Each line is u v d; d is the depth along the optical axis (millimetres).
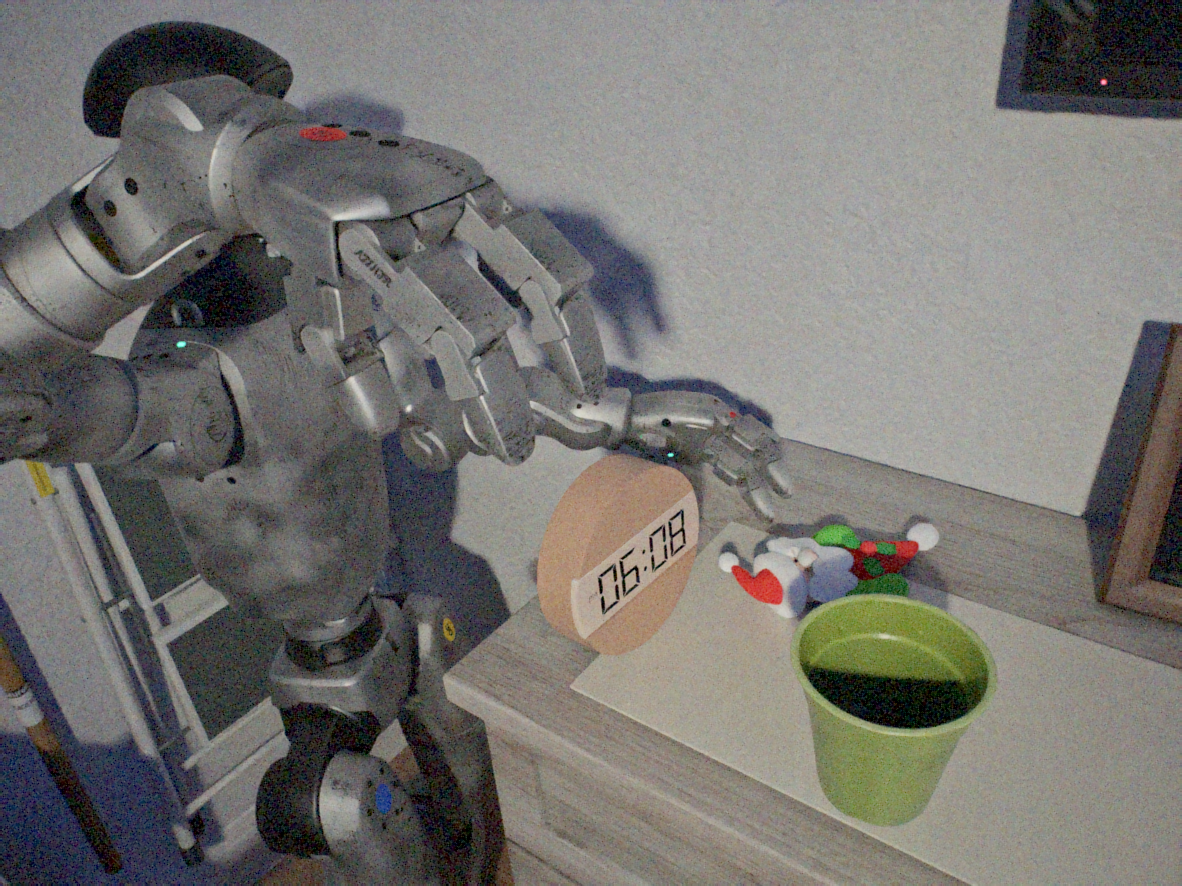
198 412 595
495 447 327
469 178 348
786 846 559
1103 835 547
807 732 632
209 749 1338
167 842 1367
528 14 961
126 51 594
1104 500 828
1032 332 799
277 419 668
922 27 741
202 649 1223
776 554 743
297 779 818
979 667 535
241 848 1474
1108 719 624
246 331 659
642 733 645
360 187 314
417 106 1116
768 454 777
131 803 1297
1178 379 656
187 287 674
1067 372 796
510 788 779
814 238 883
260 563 733
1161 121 673
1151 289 727
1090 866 530
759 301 951
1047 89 615
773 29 815
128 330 1120
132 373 550
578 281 359
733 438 785
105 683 1216
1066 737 613
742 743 627
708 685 677
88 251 391
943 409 883
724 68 859
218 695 1259
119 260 427
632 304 1055
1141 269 725
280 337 678
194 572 1177
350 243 313
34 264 391
